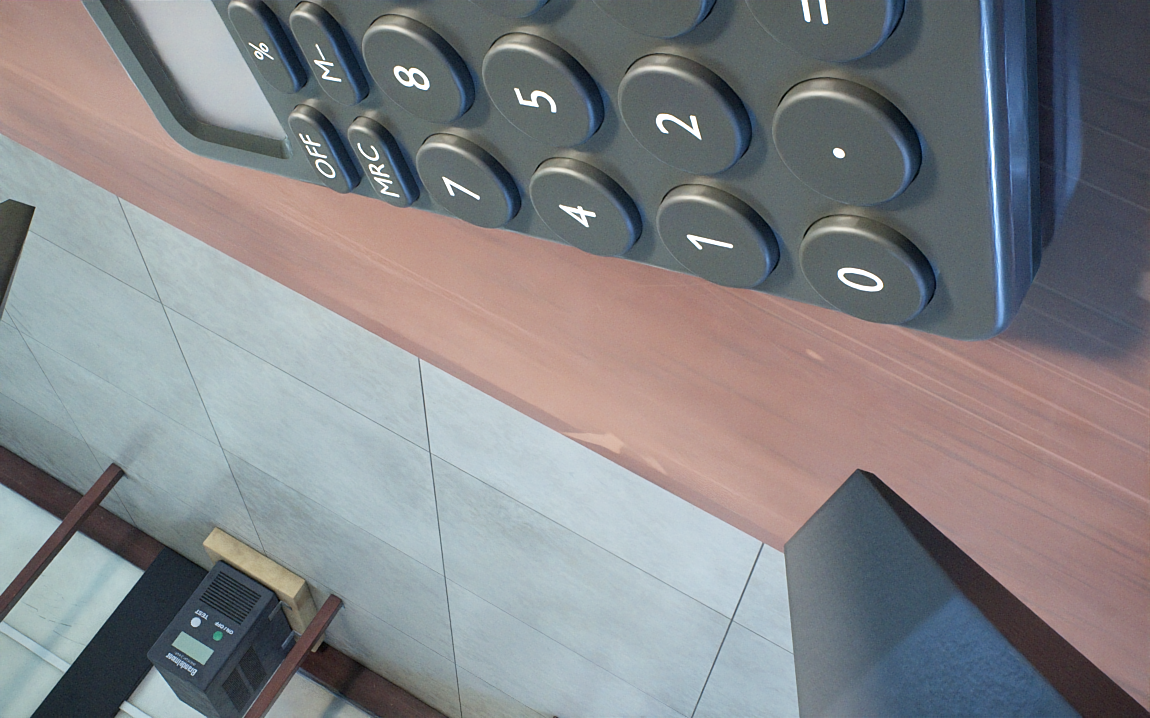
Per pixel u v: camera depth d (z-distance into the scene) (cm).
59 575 413.3
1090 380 13.9
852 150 11.4
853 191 11.8
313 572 346.6
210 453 312.5
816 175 11.8
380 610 340.4
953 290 12.3
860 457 17.4
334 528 306.1
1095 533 15.9
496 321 19.8
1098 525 15.8
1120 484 15.0
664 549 216.7
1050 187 12.2
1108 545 16.0
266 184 20.4
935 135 11.0
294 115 15.9
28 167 235.2
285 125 16.5
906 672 9.0
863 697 9.3
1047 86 11.3
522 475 224.2
